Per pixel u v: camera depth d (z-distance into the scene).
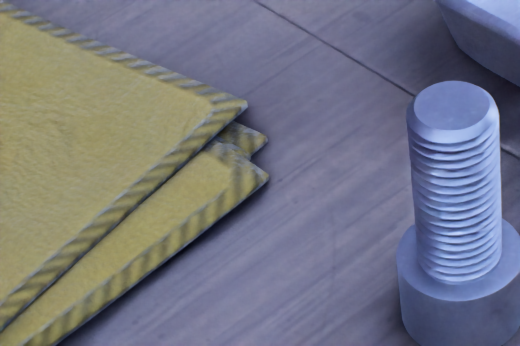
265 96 0.421
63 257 0.367
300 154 0.401
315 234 0.377
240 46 0.440
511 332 0.341
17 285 0.361
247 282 0.368
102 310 0.367
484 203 0.318
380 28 0.438
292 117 0.413
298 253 0.373
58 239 0.372
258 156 0.402
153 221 0.377
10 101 0.418
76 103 0.413
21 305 0.356
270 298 0.363
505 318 0.336
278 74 0.428
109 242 0.373
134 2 0.464
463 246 0.323
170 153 0.391
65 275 0.366
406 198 0.383
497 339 0.339
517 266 0.332
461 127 0.302
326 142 0.403
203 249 0.378
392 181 0.388
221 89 0.426
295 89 0.422
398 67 0.423
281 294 0.363
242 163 0.389
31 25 0.443
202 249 0.378
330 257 0.370
